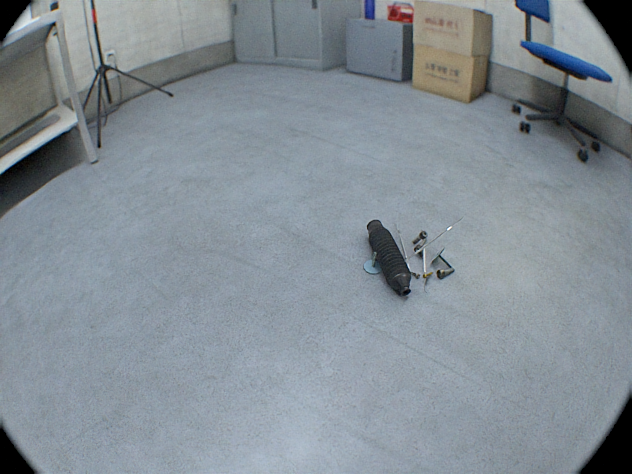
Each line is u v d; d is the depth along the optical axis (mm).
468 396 409
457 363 456
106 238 736
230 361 487
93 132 1444
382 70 1687
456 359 462
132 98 1884
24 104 1254
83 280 624
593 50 966
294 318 549
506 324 497
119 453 345
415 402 416
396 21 1651
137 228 760
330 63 1916
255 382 458
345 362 480
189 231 739
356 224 730
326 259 652
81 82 1522
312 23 1735
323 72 1873
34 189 1022
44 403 381
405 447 364
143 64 1814
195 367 477
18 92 1180
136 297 589
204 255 676
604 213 724
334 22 1758
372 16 1606
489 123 1225
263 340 517
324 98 1434
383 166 923
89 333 516
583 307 489
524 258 615
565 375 391
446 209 759
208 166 977
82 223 796
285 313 558
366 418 406
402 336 507
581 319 469
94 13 1074
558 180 869
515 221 713
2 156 901
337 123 1183
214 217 775
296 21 1798
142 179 954
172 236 728
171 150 1101
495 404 388
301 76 1806
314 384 454
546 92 1357
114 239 731
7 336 479
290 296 586
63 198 924
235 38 2217
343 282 605
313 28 1754
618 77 921
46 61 1244
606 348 401
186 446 371
